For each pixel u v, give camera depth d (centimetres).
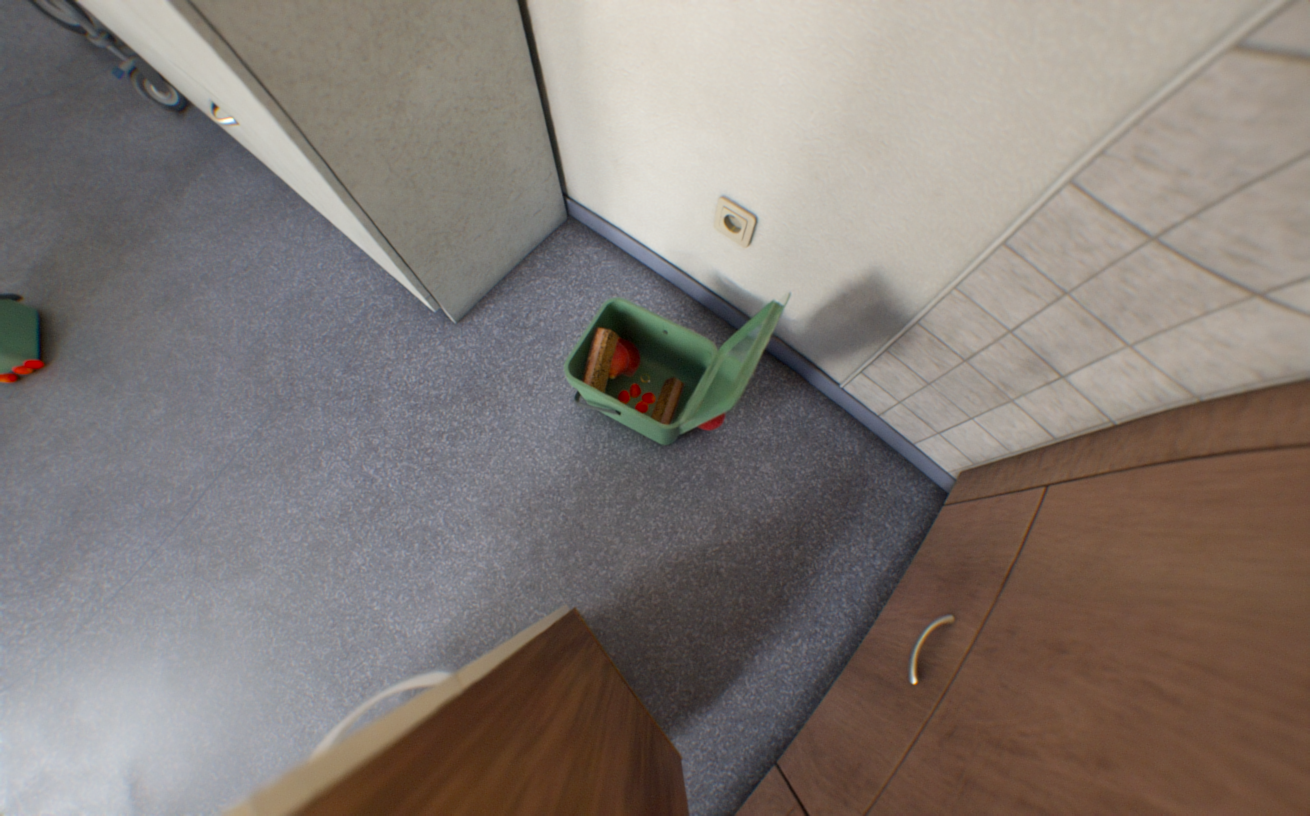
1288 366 32.4
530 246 106.3
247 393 98.1
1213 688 25.1
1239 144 26.0
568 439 94.8
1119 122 28.8
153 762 75.0
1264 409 33.0
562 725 42.1
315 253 109.3
